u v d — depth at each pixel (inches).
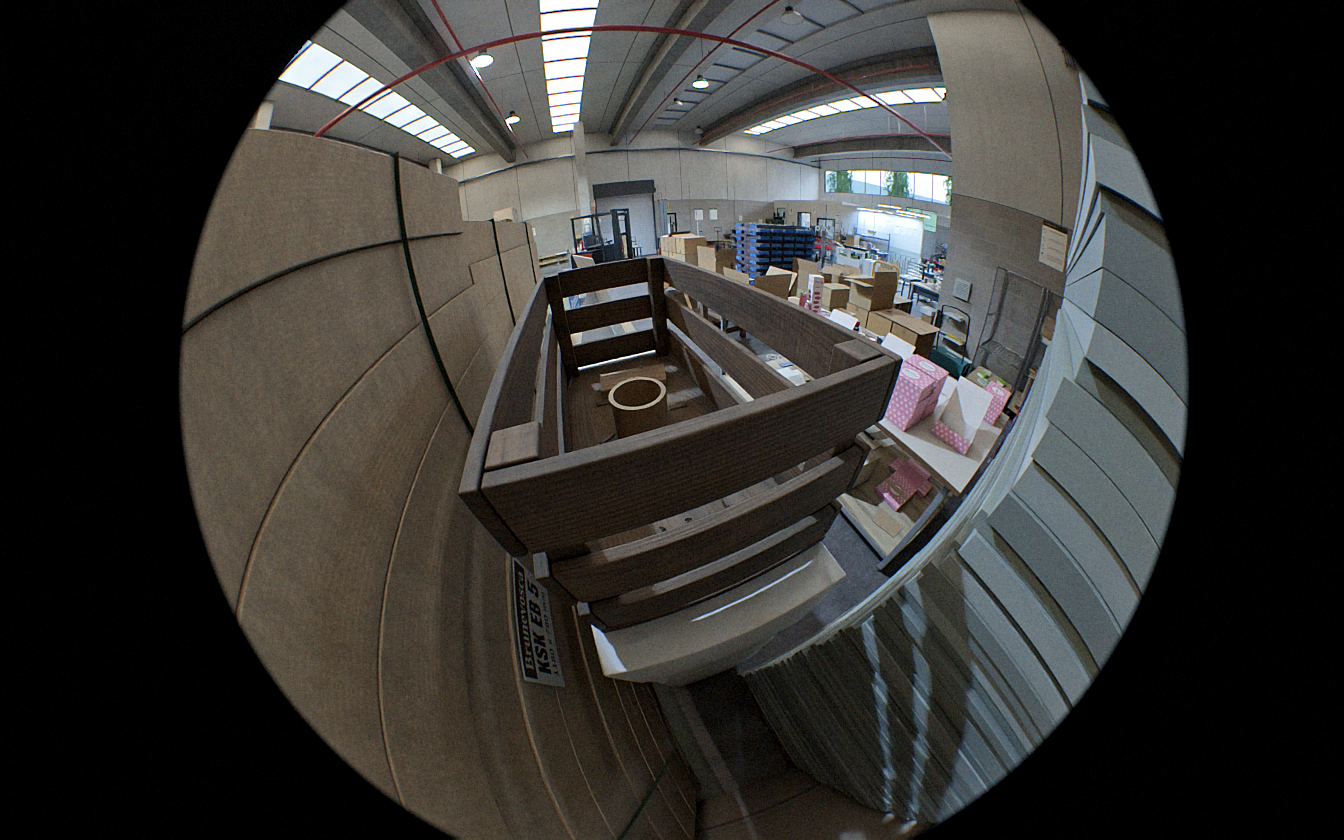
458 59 77.18
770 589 10.73
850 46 102.83
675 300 24.63
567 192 411.89
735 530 7.65
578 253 339.06
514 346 9.22
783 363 123.34
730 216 534.74
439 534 8.45
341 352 5.11
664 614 9.81
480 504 4.10
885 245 341.02
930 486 59.23
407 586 5.14
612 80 199.01
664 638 9.13
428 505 8.46
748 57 162.41
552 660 11.99
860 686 7.75
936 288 151.06
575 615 21.49
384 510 5.71
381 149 130.85
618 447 4.87
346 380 5.30
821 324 9.70
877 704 6.29
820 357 10.18
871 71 120.11
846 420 7.12
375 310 7.21
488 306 24.60
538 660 10.52
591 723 10.89
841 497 64.23
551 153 365.01
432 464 9.77
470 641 6.80
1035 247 60.89
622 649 8.64
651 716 24.40
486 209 369.55
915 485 60.87
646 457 4.95
